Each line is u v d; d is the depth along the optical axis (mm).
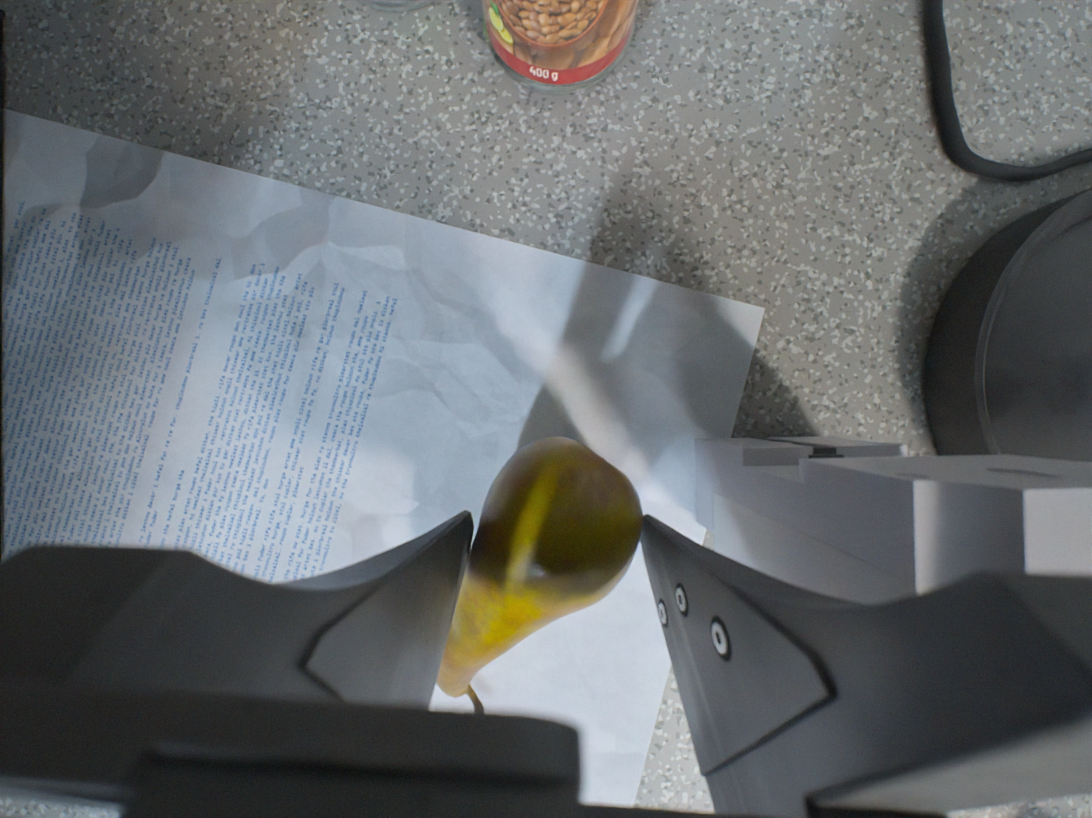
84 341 182
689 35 180
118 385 181
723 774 82
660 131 179
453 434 178
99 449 181
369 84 182
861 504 87
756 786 69
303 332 180
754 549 129
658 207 179
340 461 179
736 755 75
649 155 179
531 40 157
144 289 181
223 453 180
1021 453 159
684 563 98
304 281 180
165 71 183
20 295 182
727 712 77
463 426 178
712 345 177
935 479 75
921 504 74
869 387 176
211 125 182
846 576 91
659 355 177
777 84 179
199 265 181
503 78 181
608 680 175
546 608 124
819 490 99
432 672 106
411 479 178
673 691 175
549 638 176
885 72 178
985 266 163
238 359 180
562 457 128
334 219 181
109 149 183
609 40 161
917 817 54
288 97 182
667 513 176
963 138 171
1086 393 159
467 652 138
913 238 177
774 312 177
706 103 179
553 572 115
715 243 178
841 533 92
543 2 141
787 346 177
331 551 178
